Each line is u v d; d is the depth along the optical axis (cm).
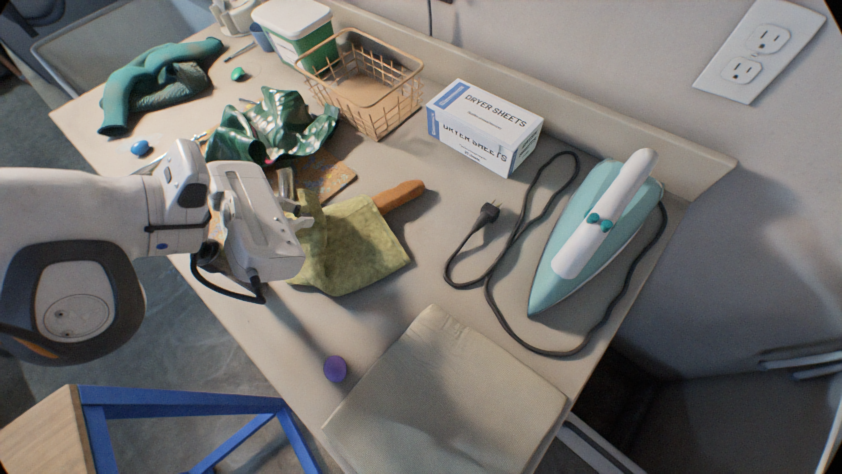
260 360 46.4
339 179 60.9
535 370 42.7
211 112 74.8
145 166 65.4
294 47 70.1
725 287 65.2
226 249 38.5
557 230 48.2
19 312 25.0
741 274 60.7
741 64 39.8
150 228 30.8
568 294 46.5
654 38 44.2
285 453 119.1
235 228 36.1
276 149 65.6
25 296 25.0
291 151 65.0
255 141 57.0
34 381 140.4
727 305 68.0
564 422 70.9
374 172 61.6
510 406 39.9
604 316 44.8
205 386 133.1
